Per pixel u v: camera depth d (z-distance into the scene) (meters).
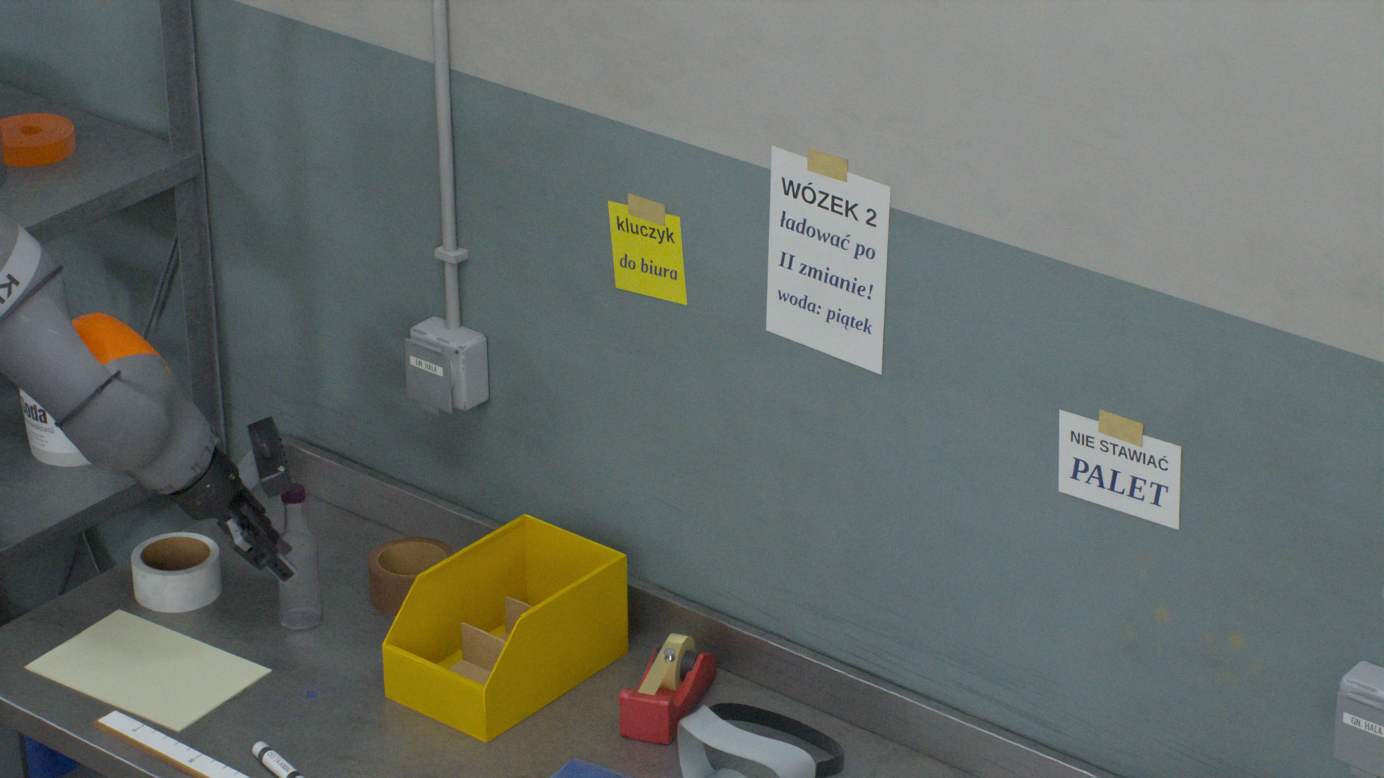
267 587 4.006
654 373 3.775
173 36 4.049
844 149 3.482
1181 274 3.267
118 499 4.177
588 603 3.784
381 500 4.116
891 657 3.699
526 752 3.694
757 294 3.632
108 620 3.940
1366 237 3.119
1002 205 3.377
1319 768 3.376
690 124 3.606
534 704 3.758
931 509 3.583
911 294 3.494
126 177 4.053
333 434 4.170
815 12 3.441
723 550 3.806
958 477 3.543
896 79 3.405
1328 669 3.325
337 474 4.152
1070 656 3.533
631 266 3.736
